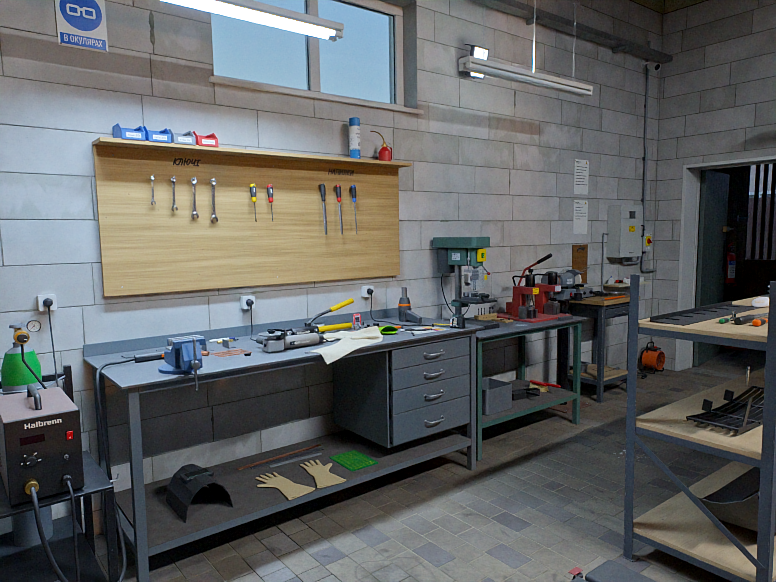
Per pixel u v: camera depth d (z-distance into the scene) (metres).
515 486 3.263
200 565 2.539
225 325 3.140
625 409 4.630
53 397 2.215
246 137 3.133
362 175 3.579
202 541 2.736
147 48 2.792
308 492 2.774
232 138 3.085
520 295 4.135
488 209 4.363
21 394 2.267
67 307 2.665
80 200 2.664
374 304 3.758
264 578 2.434
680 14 5.562
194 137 2.788
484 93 4.240
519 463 3.585
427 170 3.954
